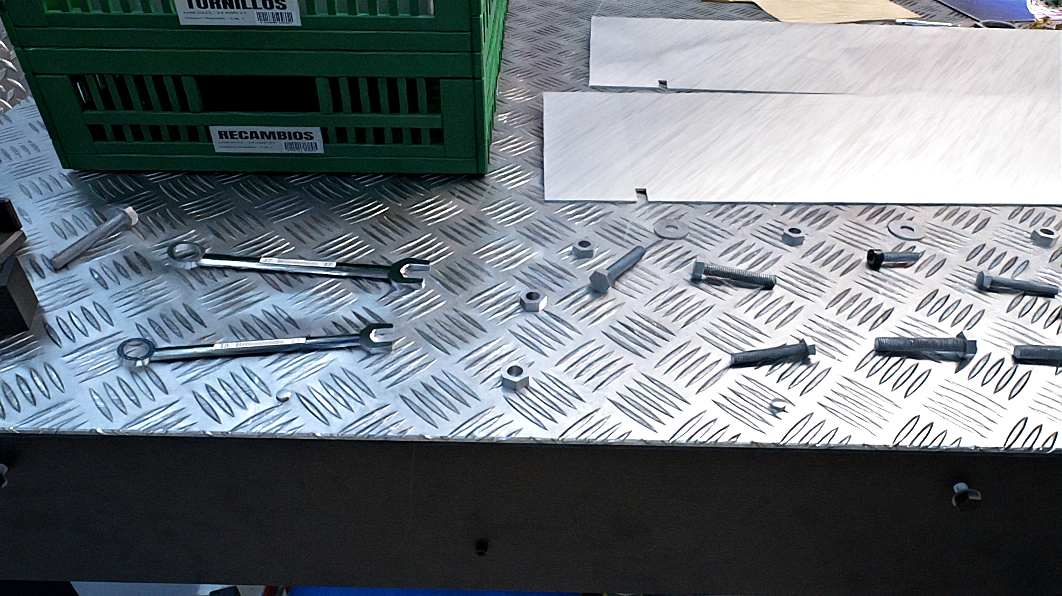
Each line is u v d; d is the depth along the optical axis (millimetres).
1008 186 685
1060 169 707
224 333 519
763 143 737
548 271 582
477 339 516
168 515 496
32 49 632
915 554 506
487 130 698
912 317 539
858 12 1126
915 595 536
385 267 574
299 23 617
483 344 512
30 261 587
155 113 666
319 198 670
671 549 508
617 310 543
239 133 676
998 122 771
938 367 497
